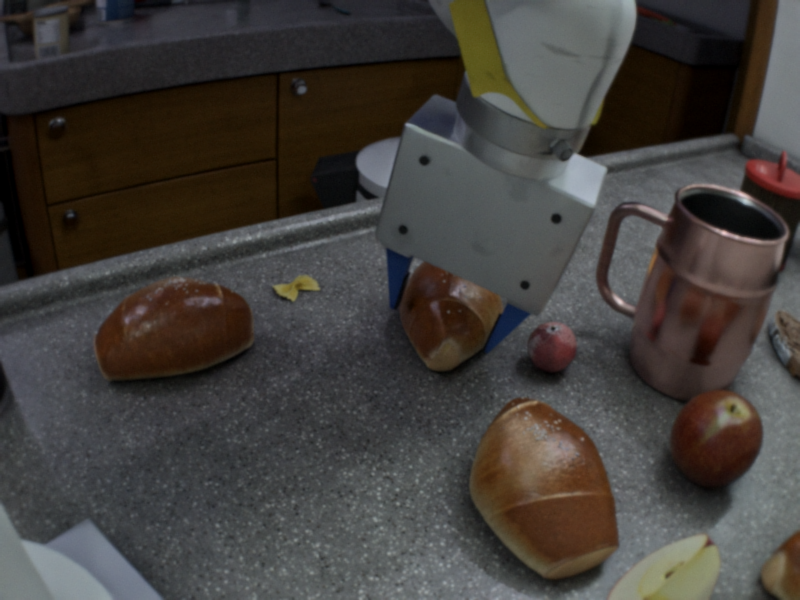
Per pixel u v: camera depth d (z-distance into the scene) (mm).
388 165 1384
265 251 617
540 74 325
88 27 1493
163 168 1374
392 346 518
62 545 317
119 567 312
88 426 417
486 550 364
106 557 316
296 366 490
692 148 932
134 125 1290
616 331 555
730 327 434
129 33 1412
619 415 466
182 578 330
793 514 381
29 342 483
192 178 1424
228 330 467
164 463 399
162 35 1387
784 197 618
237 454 413
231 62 1324
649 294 475
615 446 439
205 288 467
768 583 320
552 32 308
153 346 440
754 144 970
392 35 1496
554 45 312
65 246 1328
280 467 407
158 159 1357
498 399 475
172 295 451
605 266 523
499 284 427
